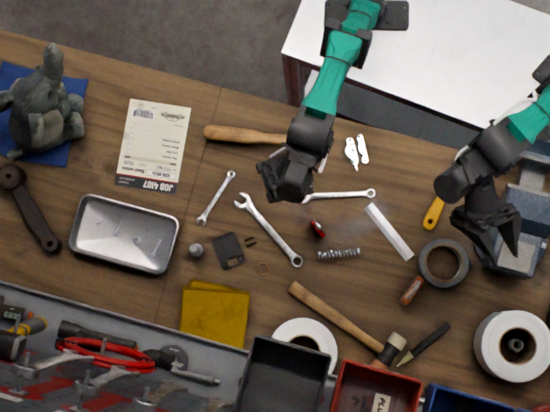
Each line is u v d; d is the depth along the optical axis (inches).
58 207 84.57
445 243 80.83
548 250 82.09
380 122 110.02
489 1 84.33
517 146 61.92
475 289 81.99
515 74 83.44
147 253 83.15
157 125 84.99
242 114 84.79
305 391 65.98
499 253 77.30
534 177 78.88
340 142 84.07
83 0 123.81
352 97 110.53
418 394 62.50
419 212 83.01
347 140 83.91
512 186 75.93
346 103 110.48
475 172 62.59
